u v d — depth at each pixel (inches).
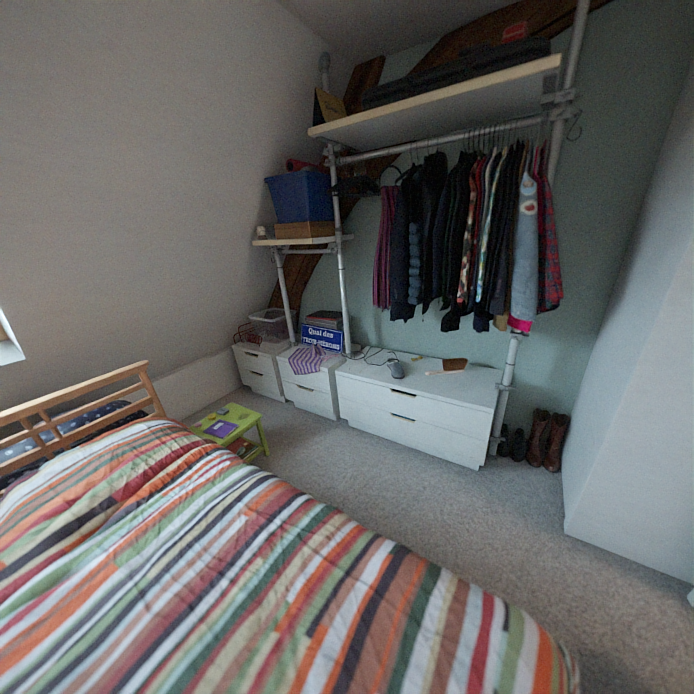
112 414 57.75
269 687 26.11
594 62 47.48
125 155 44.78
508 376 64.23
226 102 50.09
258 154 62.16
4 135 34.52
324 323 91.85
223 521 41.56
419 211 54.44
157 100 42.88
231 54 45.64
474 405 61.80
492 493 65.77
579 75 48.89
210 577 34.89
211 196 60.97
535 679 25.38
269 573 34.83
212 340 101.93
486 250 50.73
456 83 44.37
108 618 31.56
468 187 47.80
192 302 80.10
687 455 40.73
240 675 26.98
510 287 51.57
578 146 52.41
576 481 56.95
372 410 79.15
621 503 48.37
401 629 29.41
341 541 38.02
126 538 39.55
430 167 51.99
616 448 45.23
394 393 72.33
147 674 27.27
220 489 46.89
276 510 42.56
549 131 53.56
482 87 40.43
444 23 52.45
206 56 43.48
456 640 28.09
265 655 28.16
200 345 98.51
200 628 30.25
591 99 49.29
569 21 46.29
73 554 37.76
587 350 64.86
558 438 71.47
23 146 36.27
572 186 55.02
